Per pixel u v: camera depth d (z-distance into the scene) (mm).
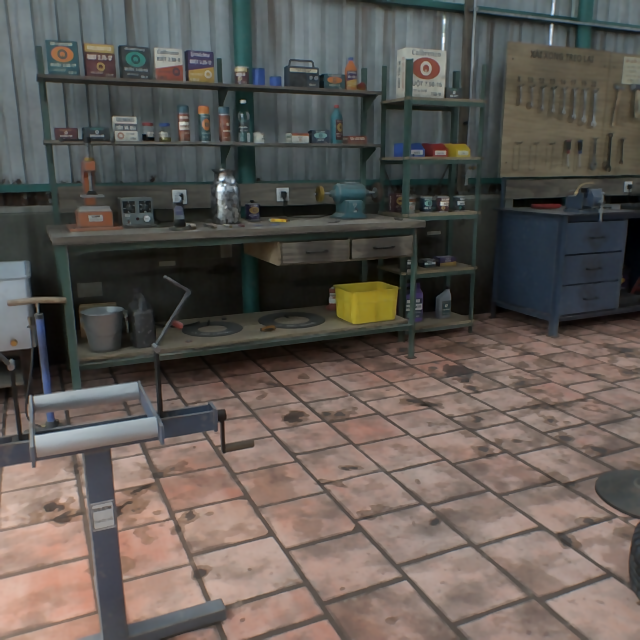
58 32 3527
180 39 3789
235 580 1815
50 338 3783
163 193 3716
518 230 4626
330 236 3530
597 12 5025
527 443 2704
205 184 3807
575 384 3435
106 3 3601
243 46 3768
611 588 1773
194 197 3796
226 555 1932
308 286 4417
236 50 3784
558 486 2340
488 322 4814
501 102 4861
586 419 2959
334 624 1641
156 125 3858
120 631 1530
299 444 2705
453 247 4856
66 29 3533
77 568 1873
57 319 3775
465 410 3076
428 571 1852
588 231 4288
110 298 3876
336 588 1779
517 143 4670
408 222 3662
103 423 1451
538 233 4446
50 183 3456
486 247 4988
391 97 4455
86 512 2182
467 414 3031
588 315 4518
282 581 1810
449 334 4472
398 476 2423
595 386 3402
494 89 4784
